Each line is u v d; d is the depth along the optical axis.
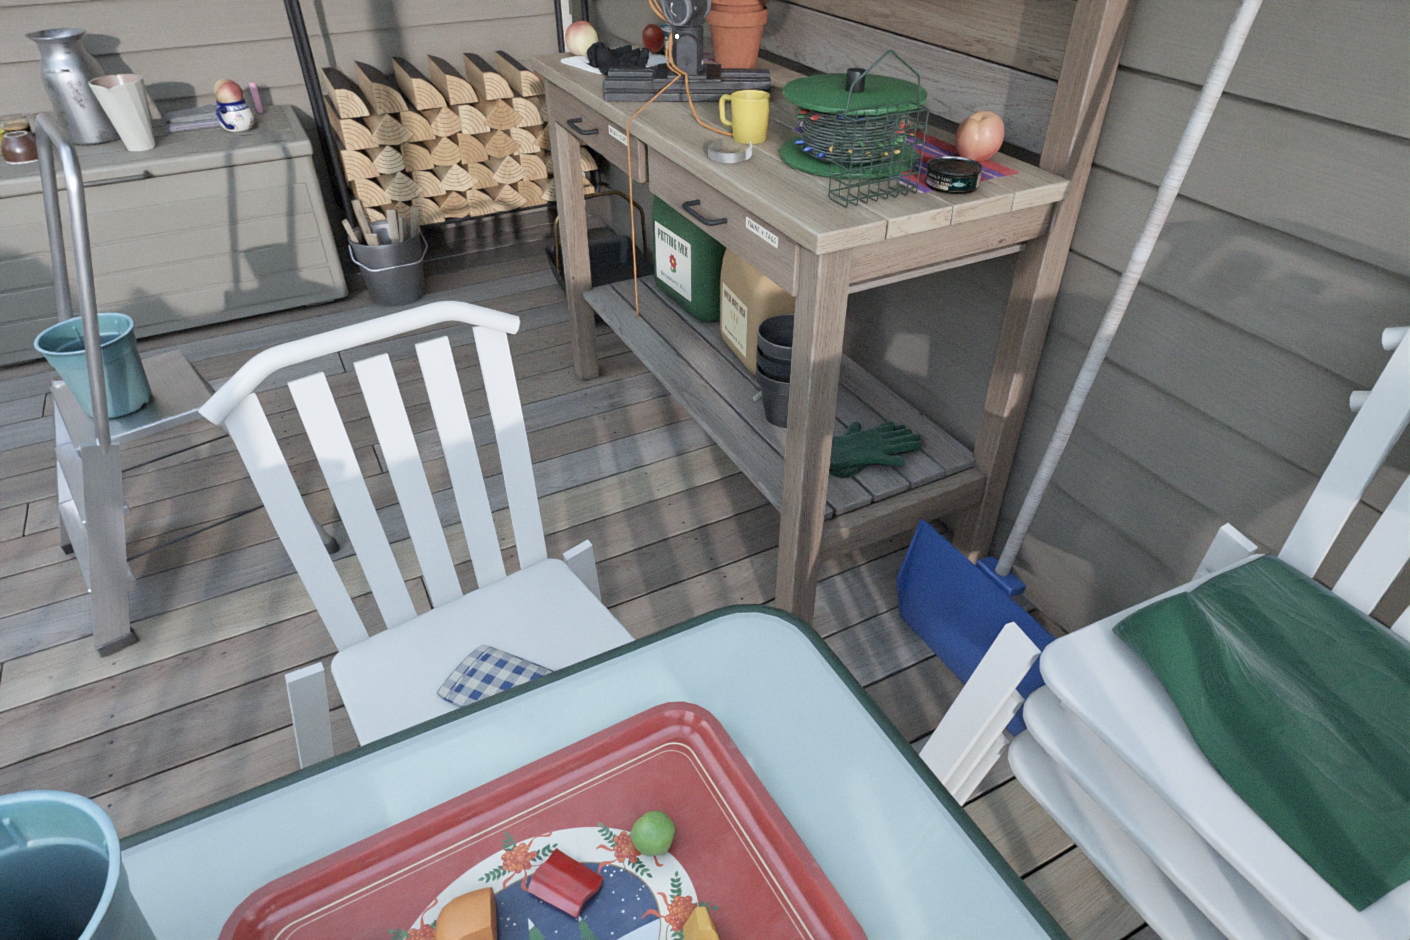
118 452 1.644
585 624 1.280
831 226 1.253
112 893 0.505
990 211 1.360
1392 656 0.995
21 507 2.149
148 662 1.758
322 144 3.150
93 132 2.639
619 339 2.835
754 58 1.999
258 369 1.063
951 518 2.074
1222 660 0.954
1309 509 1.105
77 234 1.444
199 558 2.003
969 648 1.642
